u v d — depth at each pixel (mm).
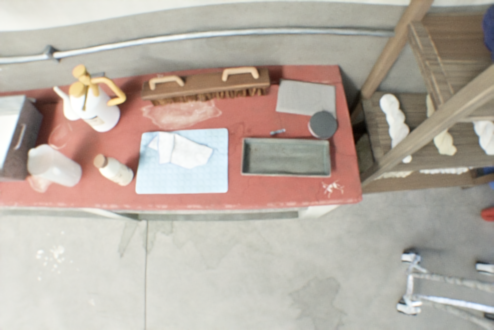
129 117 920
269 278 1394
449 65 613
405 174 1405
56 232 1512
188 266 1431
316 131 851
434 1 664
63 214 1504
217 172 828
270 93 928
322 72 955
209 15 737
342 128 871
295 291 1361
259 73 860
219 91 863
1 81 944
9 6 644
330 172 788
